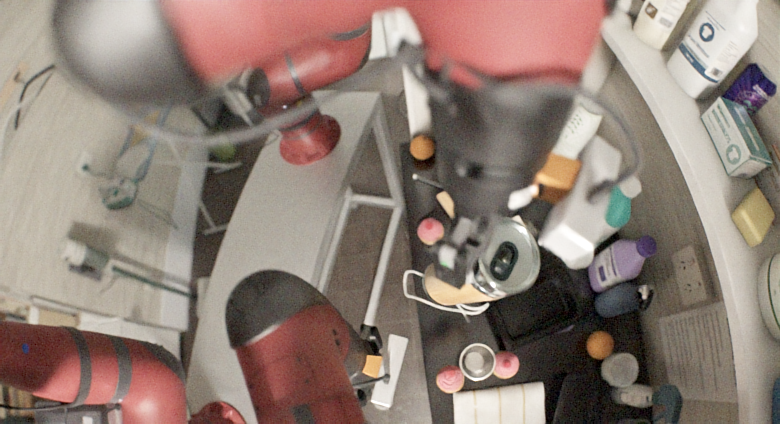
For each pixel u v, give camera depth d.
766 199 0.282
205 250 1.778
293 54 0.493
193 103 1.553
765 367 0.238
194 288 1.718
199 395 0.698
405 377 1.611
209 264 1.755
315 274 0.801
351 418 0.210
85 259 0.780
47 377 0.150
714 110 0.285
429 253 0.815
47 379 0.150
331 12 0.056
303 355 0.214
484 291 0.318
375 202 1.684
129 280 1.184
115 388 0.271
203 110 1.803
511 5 0.072
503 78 0.105
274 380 0.198
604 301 0.726
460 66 0.104
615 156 0.185
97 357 0.243
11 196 0.362
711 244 0.287
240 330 0.213
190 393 0.698
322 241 0.799
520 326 0.770
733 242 0.273
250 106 1.950
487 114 0.125
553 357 0.754
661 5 0.274
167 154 1.474
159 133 0.075
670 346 0.644
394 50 0.101
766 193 0.280
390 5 0.065
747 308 0.255
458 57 0.101
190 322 1.666
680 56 0.299
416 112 0.802
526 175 0.172
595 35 0.090
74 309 0.791
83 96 0.662
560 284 0.781
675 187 0.560
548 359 0.753
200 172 1.859
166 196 1.505
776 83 0.204
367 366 0.388
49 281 0.632
